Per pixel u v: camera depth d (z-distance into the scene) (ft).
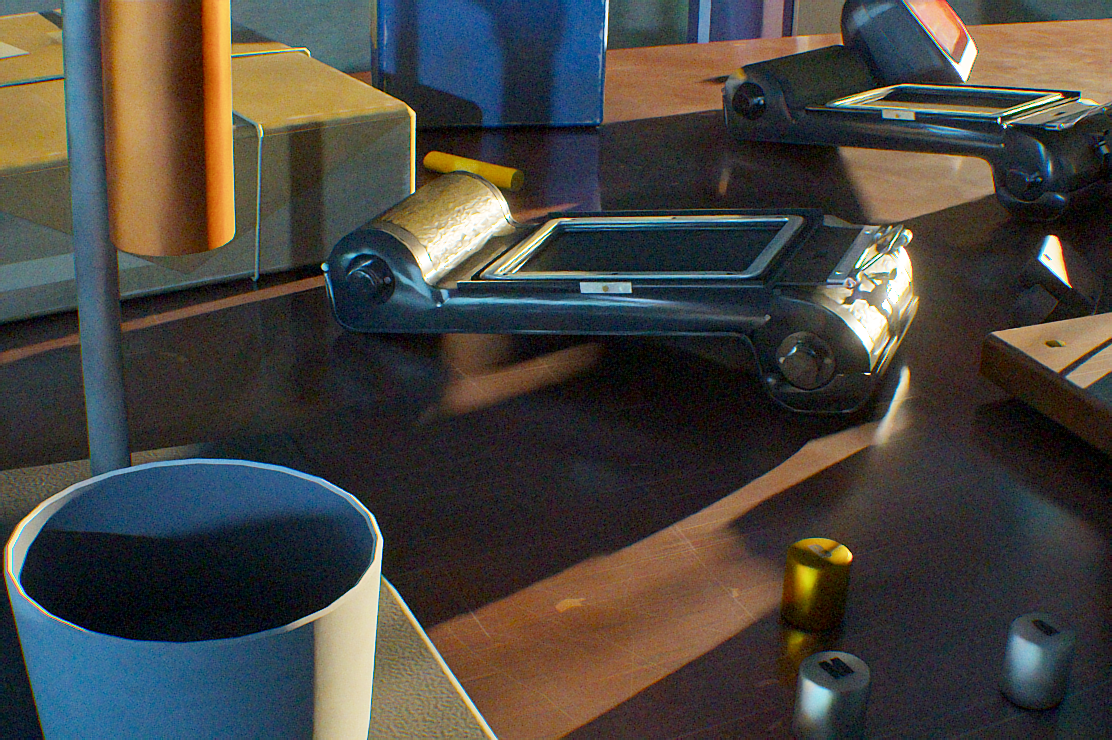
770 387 1.967
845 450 1.884
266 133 2.232
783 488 1.797
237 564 1.367
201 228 1.097
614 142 2.964
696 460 1.851
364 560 1.273
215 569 1.368
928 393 2.032
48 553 1.269
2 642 1.382
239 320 2.172
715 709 1.421
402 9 2.894
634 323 2.001
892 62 3.127
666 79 3.393
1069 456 1.883
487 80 2.968
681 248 2.123
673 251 2.115
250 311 2.201
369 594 1.199
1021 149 2.622
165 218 1.085
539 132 3.006
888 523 1.731
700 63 3.531
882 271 2.073
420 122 2.977
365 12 7.566
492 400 1.976
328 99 2.351
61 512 1.281
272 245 2.289
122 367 1.544
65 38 1.415
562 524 1.711
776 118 2.936
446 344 2.122
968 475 1.834
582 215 2.286
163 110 1.058
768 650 1.508
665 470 1.827
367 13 7.572
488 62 2.956
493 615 1.549
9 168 2.058
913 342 2.177
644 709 1.419
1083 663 1.490
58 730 1.177
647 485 1.794
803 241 2.068
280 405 1.944
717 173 2.818
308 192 2.291
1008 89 2.915
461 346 2.118
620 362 2.088
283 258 2.305
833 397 1.943
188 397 1.954
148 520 1.341
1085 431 1.861
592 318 2.019
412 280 2.089
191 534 1.357
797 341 1.932
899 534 1.710
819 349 1.925
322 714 1.181
